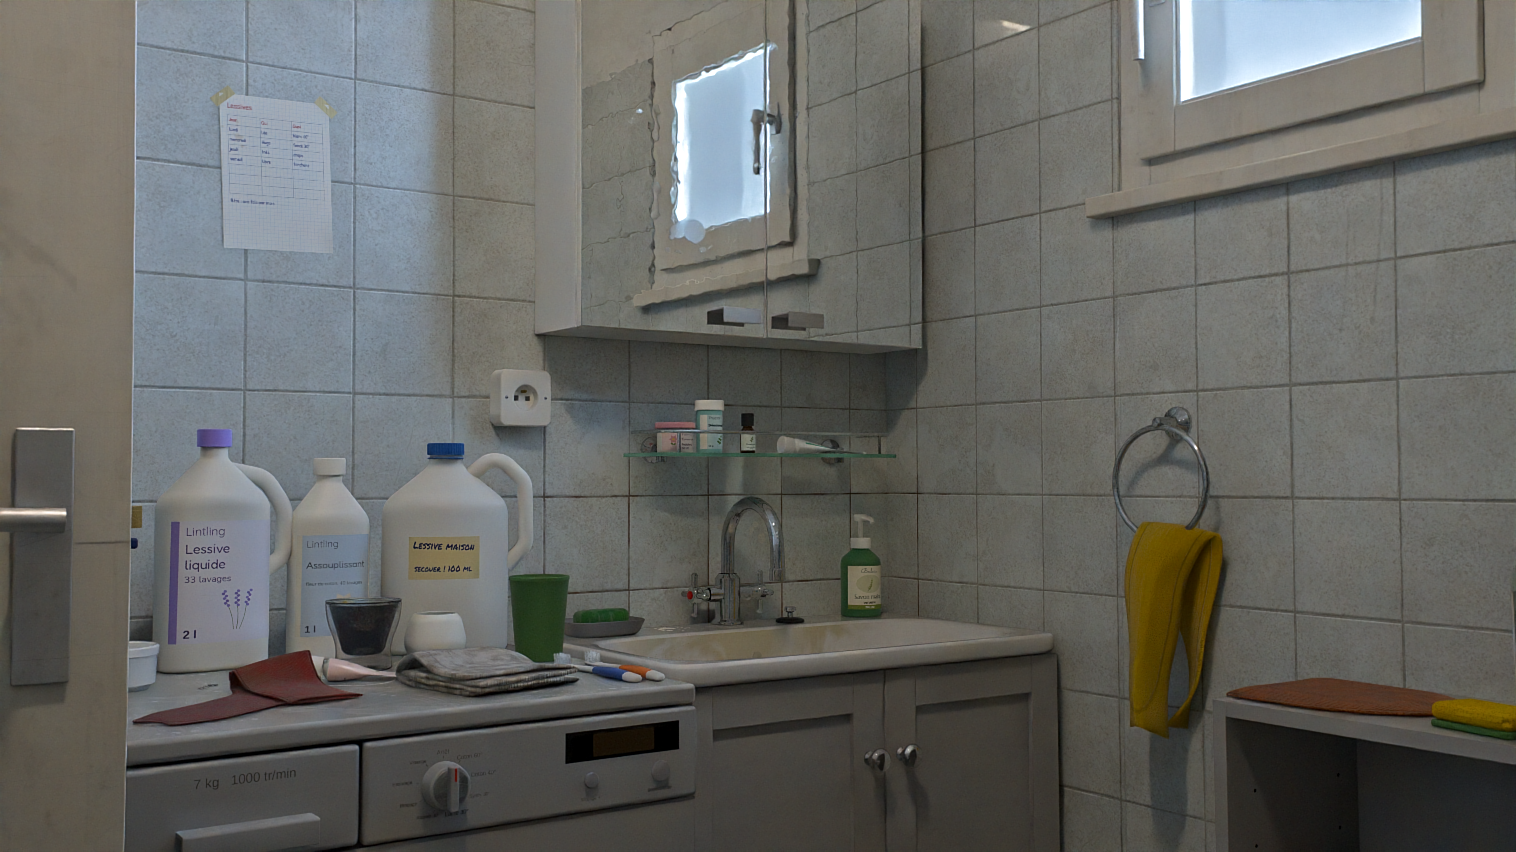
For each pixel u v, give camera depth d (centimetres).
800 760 195.0
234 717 140.4
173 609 172.0
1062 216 227.1
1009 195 236.8
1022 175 234.5
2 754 109.8
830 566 253.2
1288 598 192.6
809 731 196.0
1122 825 214.9
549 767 150.5
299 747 148.4
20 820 110.3
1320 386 189.3
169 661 171.9
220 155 196.7
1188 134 206.5
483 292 217.7
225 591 174.5
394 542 188.0
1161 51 210.9
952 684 209.9
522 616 180.1
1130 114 217.4
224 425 195.7
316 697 148.3
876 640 241.8
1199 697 204.0
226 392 196.0
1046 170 230.2
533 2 224.1
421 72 213.3
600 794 153.8
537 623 179.7
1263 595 195.7
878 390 260.7
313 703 148.6
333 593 184.0
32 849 110.7
